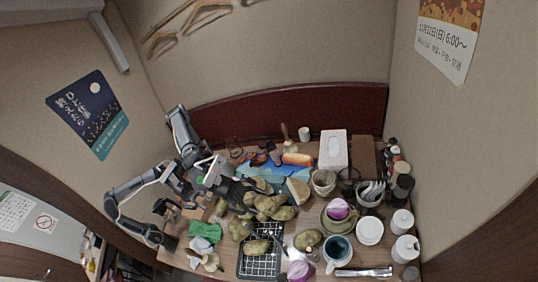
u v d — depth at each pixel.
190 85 0.874
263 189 0.627
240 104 1.051
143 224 0.420
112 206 0.239
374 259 0.579
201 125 1.150
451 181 0.407
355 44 0.807
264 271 0.555
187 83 0.848
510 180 0.212
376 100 1.071
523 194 0.175
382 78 0.998
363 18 0.658
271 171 0.780
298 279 0.496
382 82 1.023
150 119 0.831
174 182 0.494
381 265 0.568
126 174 0.670
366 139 0.788
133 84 0.472
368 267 0.566
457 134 0.363
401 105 0.798
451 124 0.384
